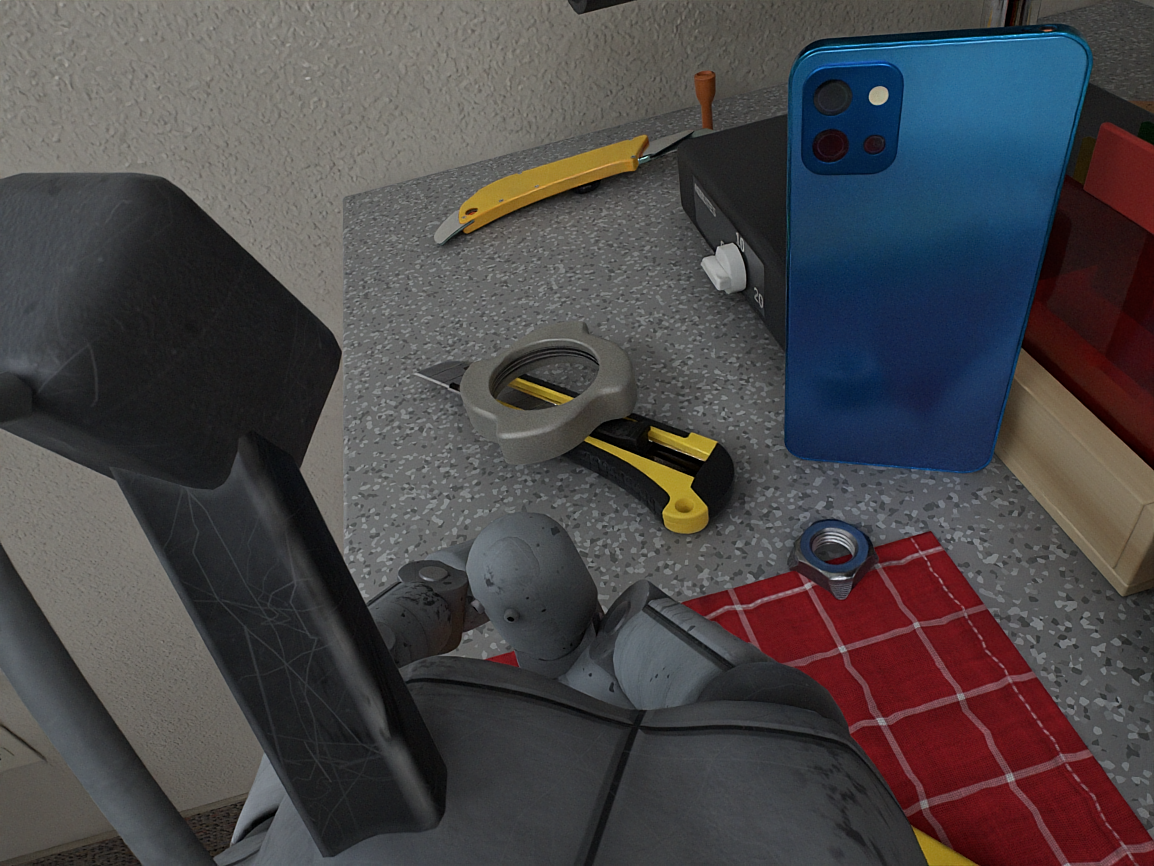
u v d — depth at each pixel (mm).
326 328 71
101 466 64
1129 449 257
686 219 484
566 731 80
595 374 393
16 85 512
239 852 93
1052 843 215
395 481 363
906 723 245
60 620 828
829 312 278
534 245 493
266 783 115
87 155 548
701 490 311
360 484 365
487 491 349
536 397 375
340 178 596
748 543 305
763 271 371
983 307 260
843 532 289
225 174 576
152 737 990
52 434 56
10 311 51
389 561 329
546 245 490
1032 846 216
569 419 326
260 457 63
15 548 755
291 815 79
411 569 186
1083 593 267
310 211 607
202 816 1112
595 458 334
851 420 309
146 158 558
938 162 233
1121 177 234
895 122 227
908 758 238
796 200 253
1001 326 263
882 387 294
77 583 800
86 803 1054
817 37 601
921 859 81
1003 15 359
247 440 62
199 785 1082
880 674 258
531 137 606
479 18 545
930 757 237
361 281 497
